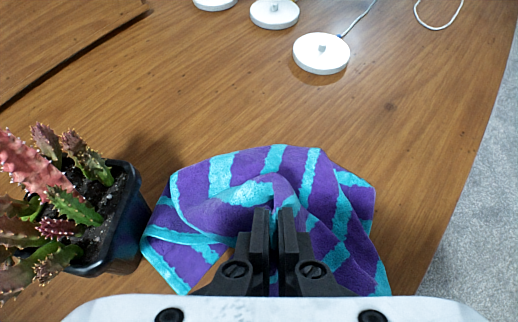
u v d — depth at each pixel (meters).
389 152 0.248
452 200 0.223
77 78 0.301
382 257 0.200
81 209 0.132
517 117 1.381
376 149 0.250
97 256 0.147
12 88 0.272
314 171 0.213
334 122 0.266
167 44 0.330
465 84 0.297
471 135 0.259
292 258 0.098
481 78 0.303
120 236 0.153
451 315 0.053
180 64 0.311
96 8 0.324
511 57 1.661
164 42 0.333
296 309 0.058
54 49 0.303
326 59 0.299
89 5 0.318
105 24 0.335
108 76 0.302
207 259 0.192
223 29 0.345
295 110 0.274
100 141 0.255
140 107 0.277
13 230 0.117
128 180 0.165
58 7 0.296
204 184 0.216
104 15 0.332
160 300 0.060
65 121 0.268
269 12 0.347
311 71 0.298
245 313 0.057
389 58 0.317
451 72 0.307
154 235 0.187
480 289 0.935
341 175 0.220
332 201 0.201
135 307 0.058
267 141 0.255
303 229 0.153
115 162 0.171
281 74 0.302
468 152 0.248
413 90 0.290
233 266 0.095
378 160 0.244
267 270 0.101
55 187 0.112
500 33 0.356
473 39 0.344
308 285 0.085
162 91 0.288
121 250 0.165
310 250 0.112
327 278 0.088
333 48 0.309
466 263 0.989
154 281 0.191
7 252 0.126
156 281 0.191
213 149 0.250
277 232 0.129
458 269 0.979
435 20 0.364
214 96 0.284
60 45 0.306
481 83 0.299
